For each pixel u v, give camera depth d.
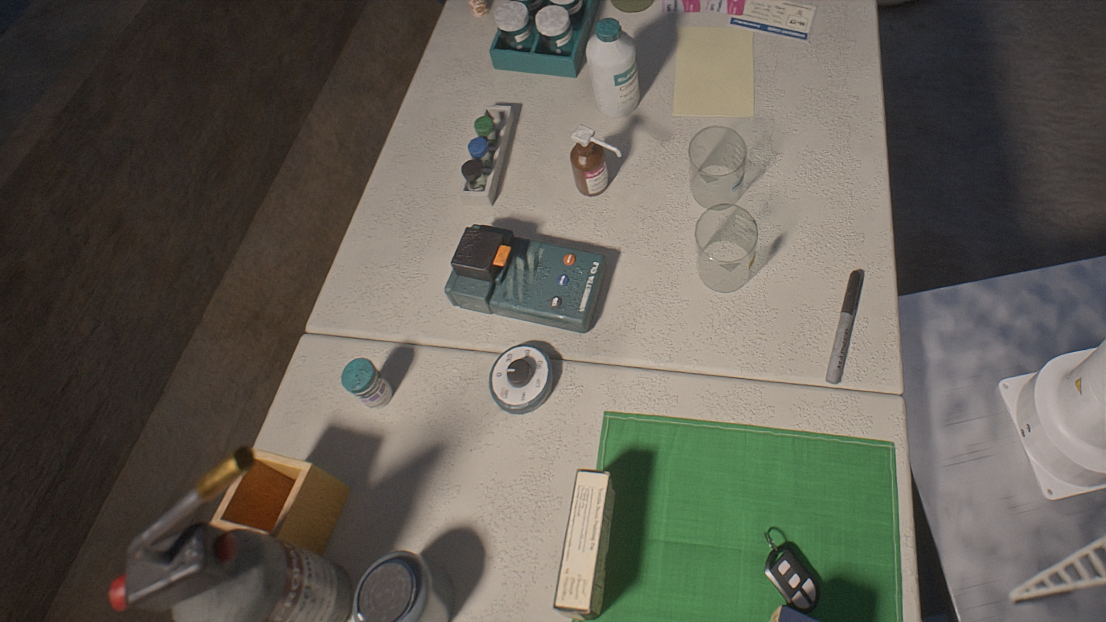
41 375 1.055
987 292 1.039
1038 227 1.822
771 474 0.832
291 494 0.718
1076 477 0.864
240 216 1.428
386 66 1.821
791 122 1.135
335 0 1.709
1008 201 1.867
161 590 0.525
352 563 0.777
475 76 1.186
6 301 1.007
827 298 0.962
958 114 2.034
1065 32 2.227
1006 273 1.747
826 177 1.075
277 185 1.521
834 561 0.781
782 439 0.855
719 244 1.008
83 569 1.113
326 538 0.784
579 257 0.953
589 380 0.895
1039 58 2.163
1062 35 2.220
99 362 1.143
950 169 1.924
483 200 1.027
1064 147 1.970
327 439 0.851
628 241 1.009
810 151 1.103
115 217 1.166
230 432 1.319
